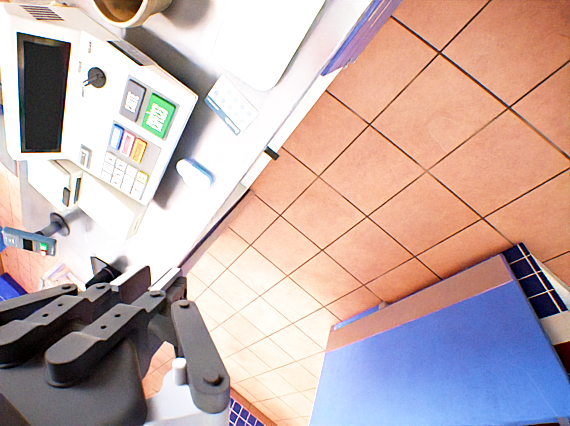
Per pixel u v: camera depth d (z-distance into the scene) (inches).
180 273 6.96
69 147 20.82
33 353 3.69
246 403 109.47
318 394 51.86
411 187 43.74
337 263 57.97
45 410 2.82
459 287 41.10
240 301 80.11
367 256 53.76
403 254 49.93
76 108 18.34
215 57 16.51
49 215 38.13
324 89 38.69
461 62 33.30
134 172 20.13
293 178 53.26
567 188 33.91
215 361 3.54
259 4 13.80
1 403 2.10
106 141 19.40
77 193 23.50
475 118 35.38
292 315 72.61
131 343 4.13
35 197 37.52
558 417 22.22
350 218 51.62
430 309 43.15
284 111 16.21
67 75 16.46
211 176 21.28
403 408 35.41
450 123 37.05
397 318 48.22
